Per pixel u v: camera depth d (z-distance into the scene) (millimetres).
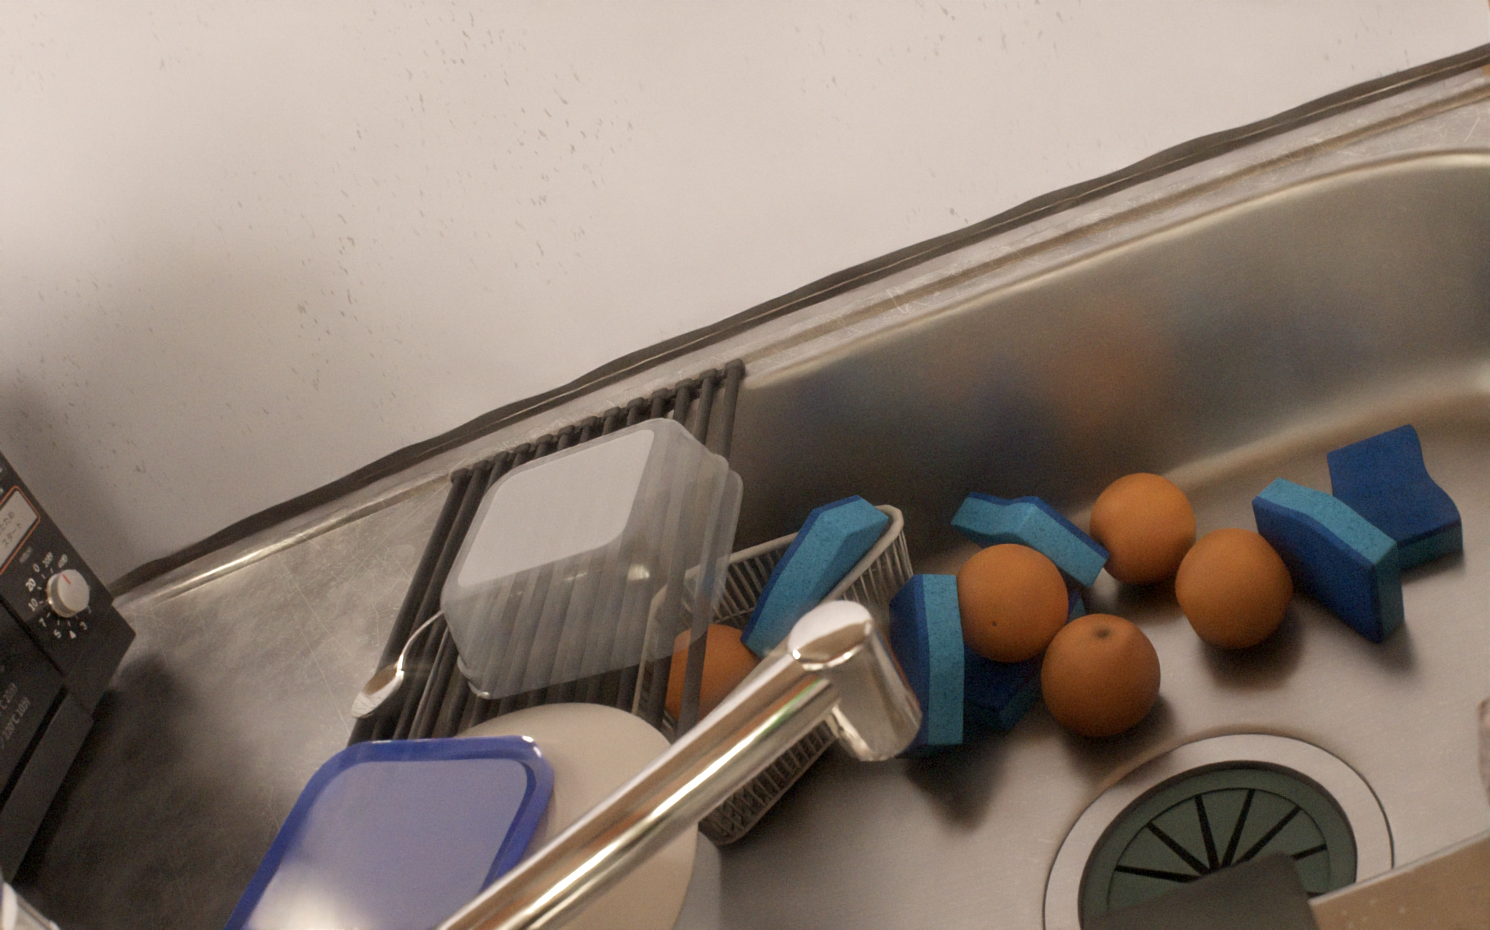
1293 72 797
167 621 929
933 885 633
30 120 852
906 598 697
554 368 970
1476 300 682
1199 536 754
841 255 909
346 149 871
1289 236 704
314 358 985
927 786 695
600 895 295
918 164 858
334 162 880
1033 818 640
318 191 893
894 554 744
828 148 859
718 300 931
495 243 912
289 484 1058
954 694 658
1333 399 757
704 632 585
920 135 844
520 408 1006
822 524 691
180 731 761
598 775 500
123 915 608
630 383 1000
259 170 880
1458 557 629
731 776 303
